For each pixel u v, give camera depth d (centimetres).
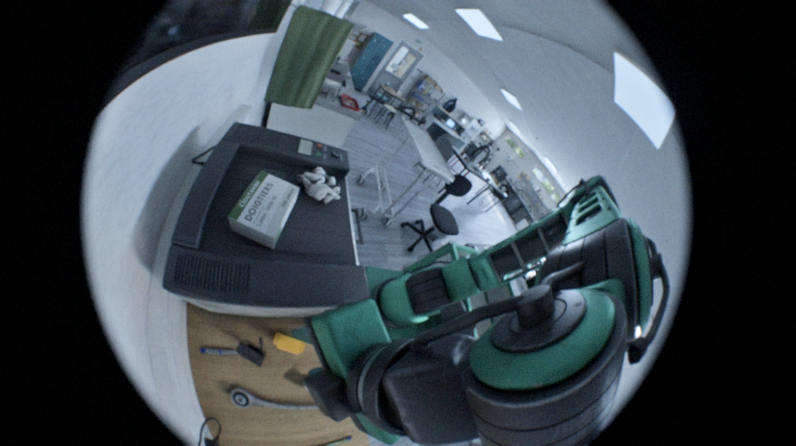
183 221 14.6
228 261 17.1
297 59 49.8
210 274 14.8
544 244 26.2
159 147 11.8
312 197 34.9
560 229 24.0
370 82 474.1
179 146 18.2
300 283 21.7
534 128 348.3
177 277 11.0
